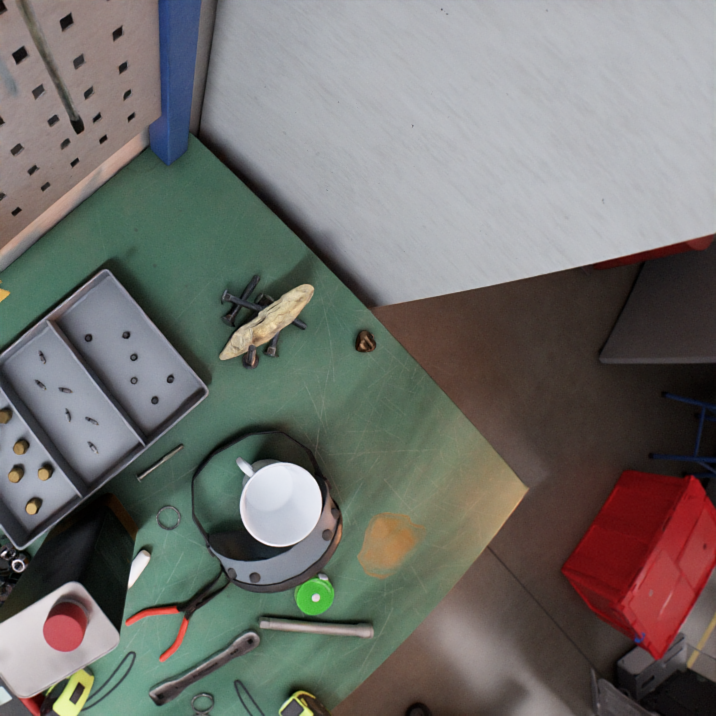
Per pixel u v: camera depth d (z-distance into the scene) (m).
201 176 0.540
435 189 0.330
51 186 0.375
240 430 0.461
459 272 0.373
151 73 0.347
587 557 0.983
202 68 0.491
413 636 1.013
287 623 0.394
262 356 0.482
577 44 0.166
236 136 0.562
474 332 1.250
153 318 0.495
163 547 0.429
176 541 0.431
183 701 0.380
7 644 0.248
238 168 0.632
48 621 0.237
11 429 0.461
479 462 0.441
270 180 0.574
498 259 0.317
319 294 0.499
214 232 0.521
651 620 0.744
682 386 1.159
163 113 0.421
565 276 1.288
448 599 1.037
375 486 0.440
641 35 0.137
